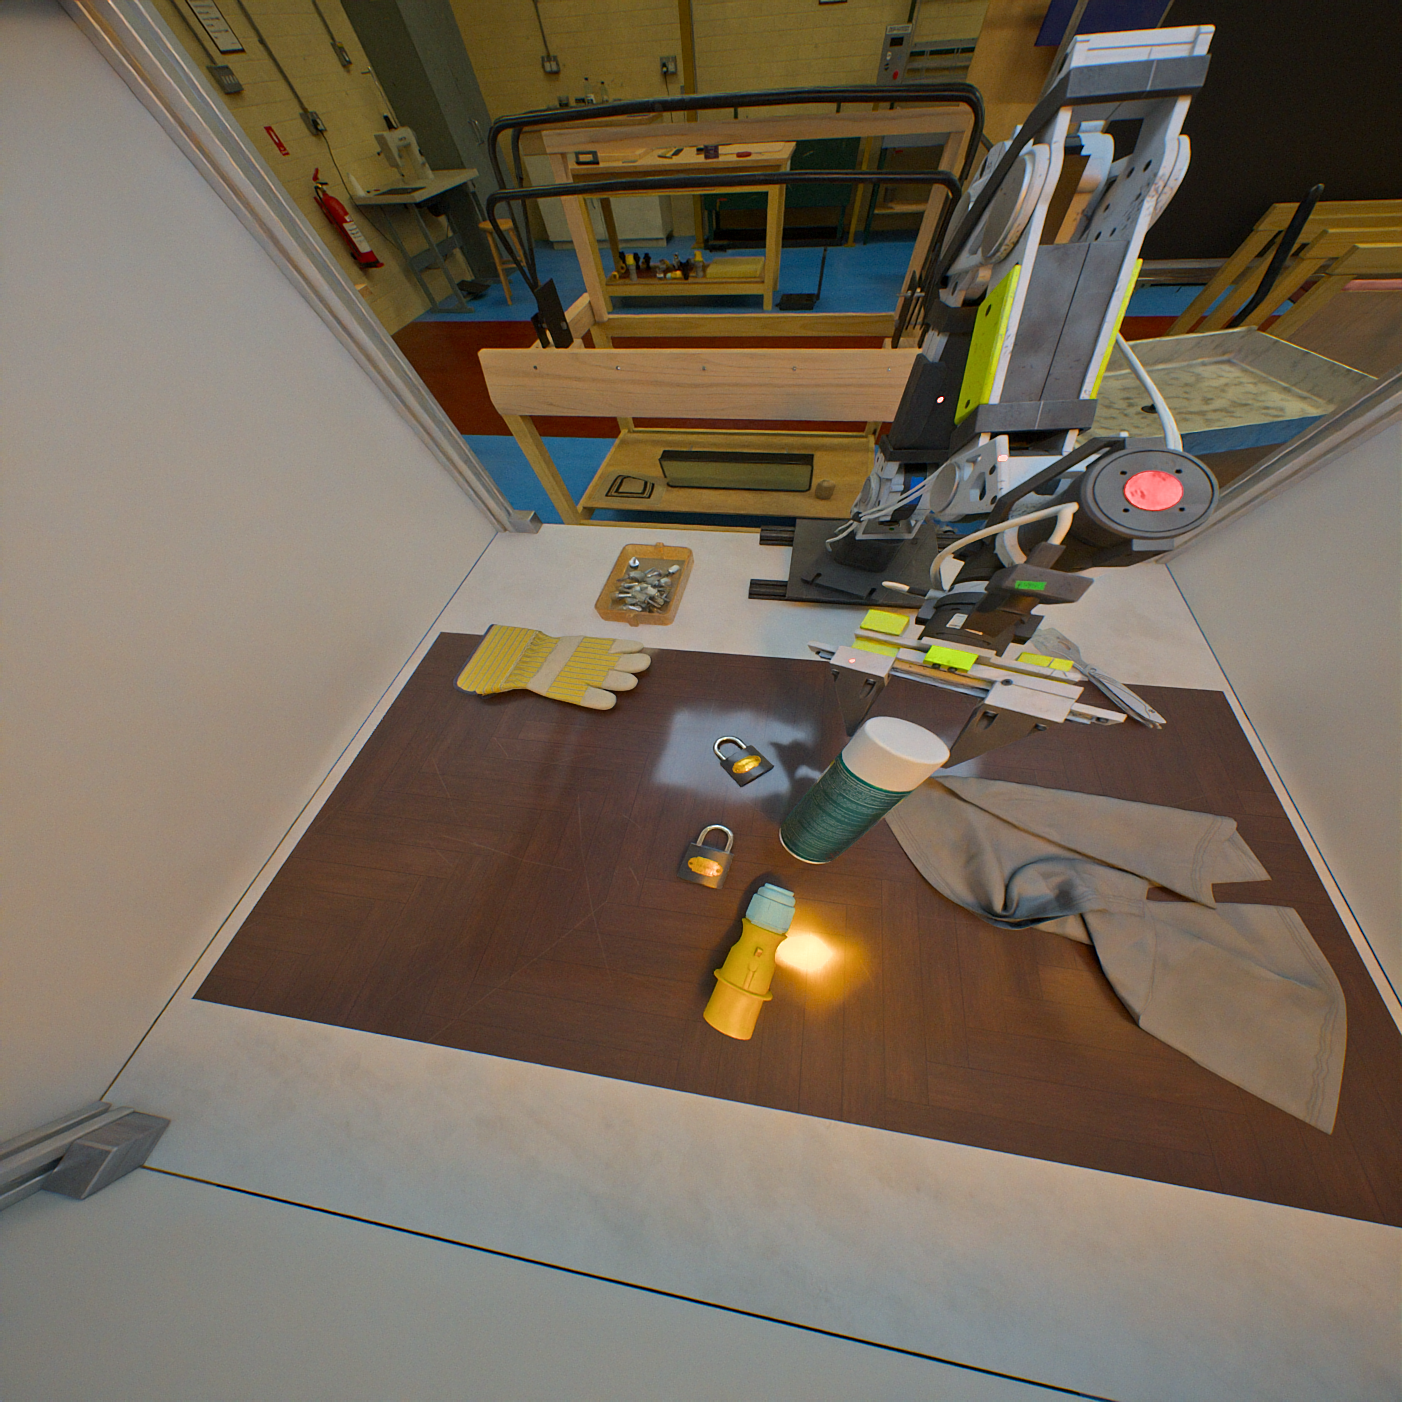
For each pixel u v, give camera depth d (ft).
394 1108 1.142
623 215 13.959
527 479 7.412
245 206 1.160
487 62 12.203
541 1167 1.070
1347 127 3.871
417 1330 0.839
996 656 0.844
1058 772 1.546
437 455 1.934
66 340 0.941
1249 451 5.442
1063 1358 0.886
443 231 12.433
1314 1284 0.921
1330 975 1.193
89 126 0.929
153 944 1.240
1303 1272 0.930
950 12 10.640
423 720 1.789
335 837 1.540
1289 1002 1.154
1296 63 3.595
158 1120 1.140
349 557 1.631
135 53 0.922
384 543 1.765
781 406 3.628
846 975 1.251
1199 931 1.263
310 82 8.879
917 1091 1.111
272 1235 0.979
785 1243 0.986
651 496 5.670
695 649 1.928
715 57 11.672
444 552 2.086
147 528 1.103
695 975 1.268
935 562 0.890
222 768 1.339
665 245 14.678
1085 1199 1.000
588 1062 1.172
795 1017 1.204
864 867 1.405
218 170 1.099
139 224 1.016
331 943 1.358
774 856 1.436
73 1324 0.788
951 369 1.128
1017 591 0.661
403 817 1.568
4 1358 0.735
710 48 11.545
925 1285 0.944
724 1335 0.891
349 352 1.514
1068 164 0.776
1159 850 1.380
